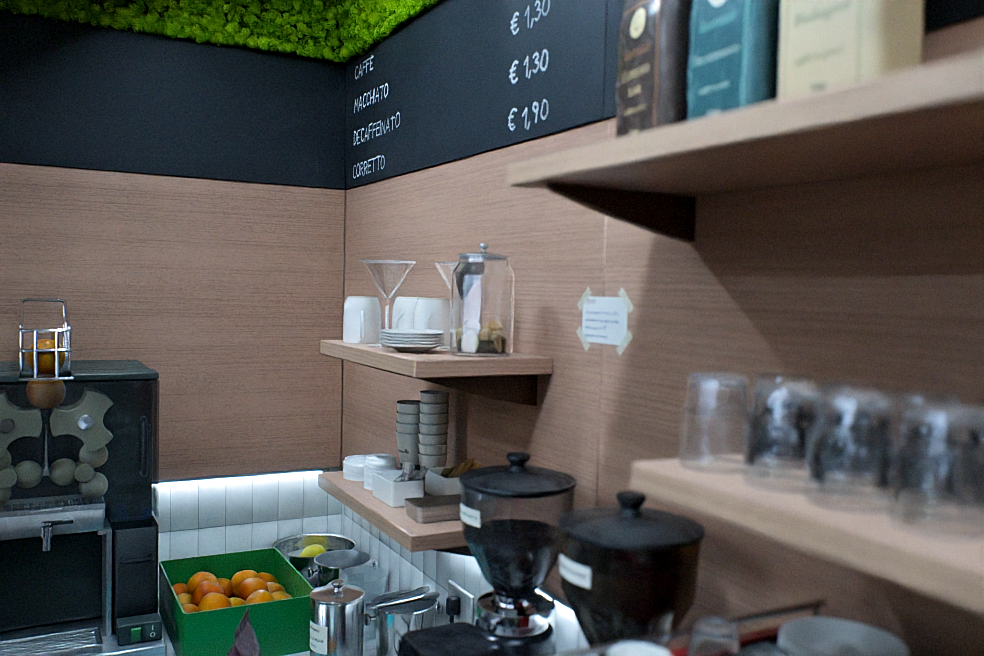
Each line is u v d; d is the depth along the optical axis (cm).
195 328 241.0
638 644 84.0
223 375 245.3
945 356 90.3
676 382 127.6
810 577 105.8
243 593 214.9
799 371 107.3
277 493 256.0
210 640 190.4
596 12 144.6
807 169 94.8
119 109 228.4
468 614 187.7
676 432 127.6
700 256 123.1
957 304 89.1
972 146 78.1
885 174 96.6
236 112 242.5
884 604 96.7
